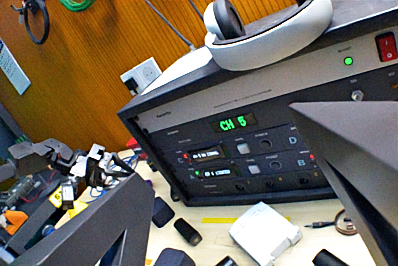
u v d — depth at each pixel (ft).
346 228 0.996
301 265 0.976
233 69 0.887
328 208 1.141
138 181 0.239
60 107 3.749
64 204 1.471
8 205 3.480
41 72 3.408
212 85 1.061
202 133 1.309
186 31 2.140
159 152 1.559
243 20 1.883
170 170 1.631
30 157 1.450
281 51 0.745
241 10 1.839
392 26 0.634
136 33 2.353
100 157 1.589
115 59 2.668
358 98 0.797
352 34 0.709
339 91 0.878
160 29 2.226
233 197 1.515
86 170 1.612
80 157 1.723
